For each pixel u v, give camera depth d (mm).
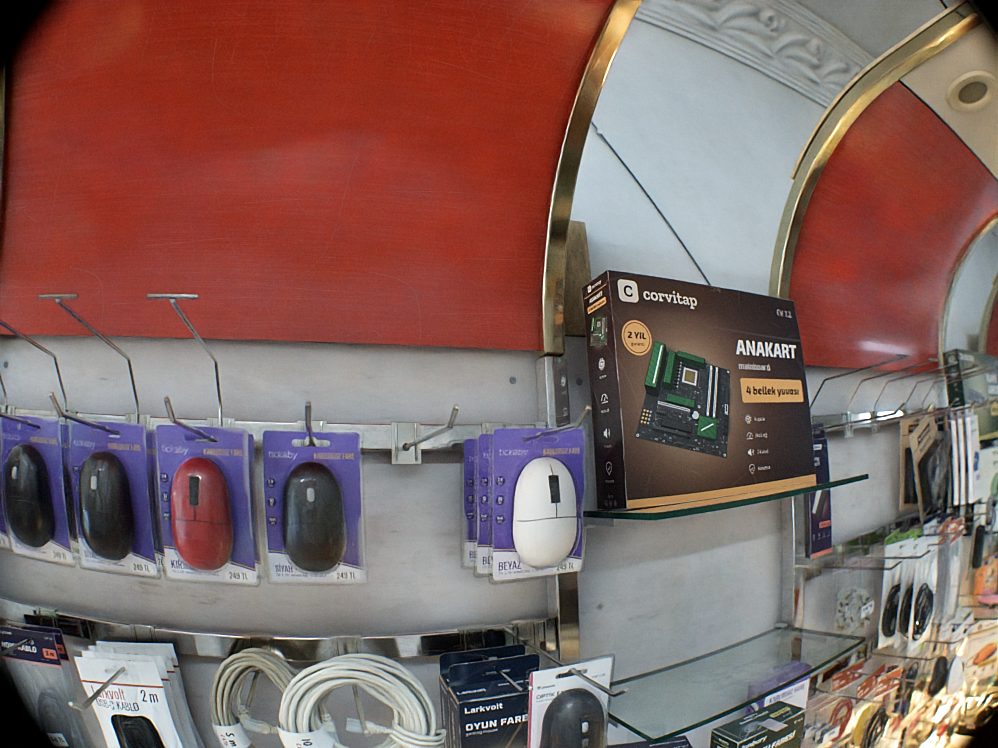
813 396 850
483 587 589
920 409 969
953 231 904
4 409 397
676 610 668
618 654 626
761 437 639
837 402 874
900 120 627
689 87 954
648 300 615
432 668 546
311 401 569
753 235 907
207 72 445
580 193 781
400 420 600
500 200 629
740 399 637
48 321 447
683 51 986
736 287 857
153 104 441
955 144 651
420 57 509
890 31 980
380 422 591
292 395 563
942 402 1054
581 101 575
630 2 474
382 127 549
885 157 712
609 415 590
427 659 547
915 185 774
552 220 643
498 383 650
